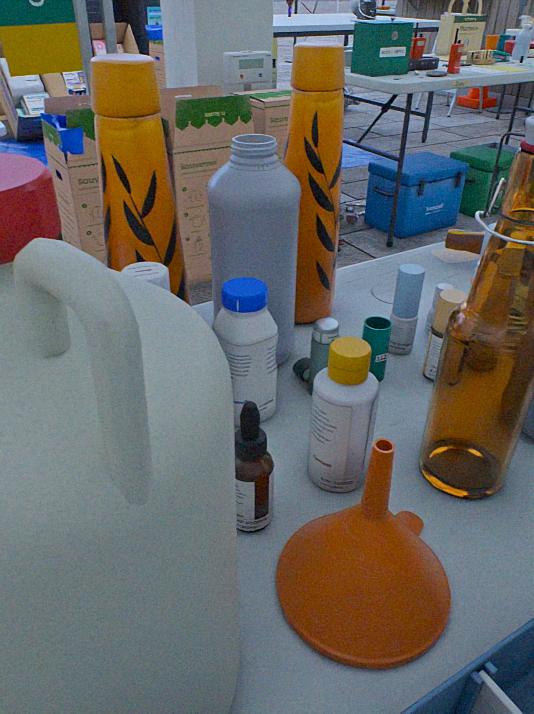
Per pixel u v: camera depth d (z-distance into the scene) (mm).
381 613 338
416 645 342
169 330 214
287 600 366
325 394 412
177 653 230
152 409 185
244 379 490
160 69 5119
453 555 408
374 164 2875
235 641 301
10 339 176
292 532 423
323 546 359
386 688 331
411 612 343
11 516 158
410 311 596
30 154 4171
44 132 2069
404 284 582
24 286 161
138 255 492
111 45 2419
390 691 329
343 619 341
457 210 3005
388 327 552
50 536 163
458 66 2548
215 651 263
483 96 5853
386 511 340
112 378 146
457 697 281
